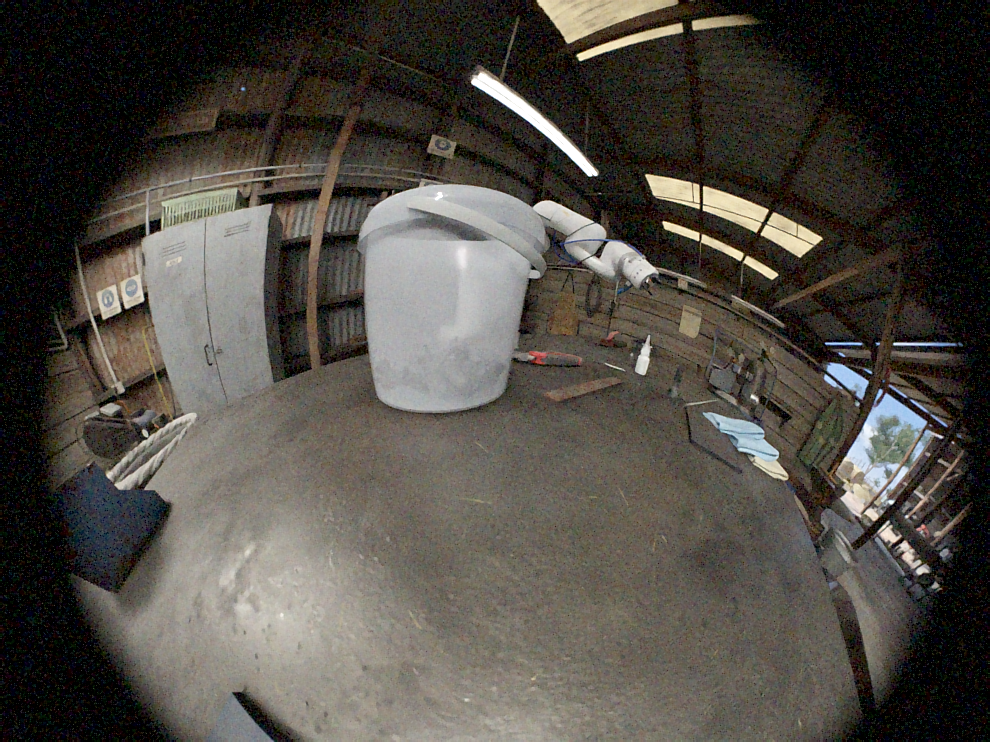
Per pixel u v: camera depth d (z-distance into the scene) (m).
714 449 0.187
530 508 0.120
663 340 1.672
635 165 1.067
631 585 0.075
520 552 0.095
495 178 1.387
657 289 1.504
